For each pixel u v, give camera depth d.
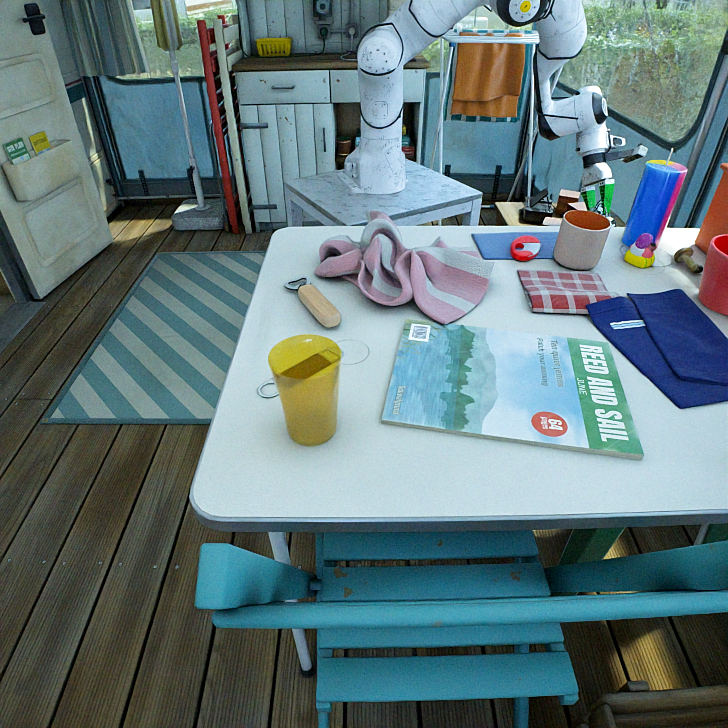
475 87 2.247
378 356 0.654
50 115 2.052
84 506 1.306
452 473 0.502
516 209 1.772
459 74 2.209
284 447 0.532
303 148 2.378
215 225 2.686
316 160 2.417
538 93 1.264
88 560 1.182
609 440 0.523
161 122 2.726
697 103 4.278
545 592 0.662
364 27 2.371
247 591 0.323
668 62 5.012
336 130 2.611
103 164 2.761
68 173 2.097
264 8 2.316
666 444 0.527
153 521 1.271
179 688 0.962
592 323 0.711
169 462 1.427
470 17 10.055
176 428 1.534
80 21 2.345
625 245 0.914
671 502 0.469
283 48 2.414
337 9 2.321
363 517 0.464
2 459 1.433
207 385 1.688
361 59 1.082
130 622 1.066
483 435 0.536
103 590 1.123
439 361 0.636
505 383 0.601
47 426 1.542
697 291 0.782
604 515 0.461
